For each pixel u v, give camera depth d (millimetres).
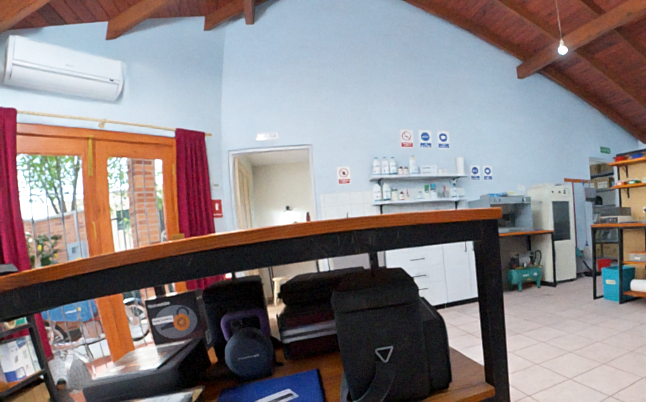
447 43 3936
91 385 477
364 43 3381
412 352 625
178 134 2197
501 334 700
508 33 4019
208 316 864
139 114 1845
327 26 3103
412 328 620
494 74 4385
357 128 3551
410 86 3792
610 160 5930
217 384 745
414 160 3826
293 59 2997
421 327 640
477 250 671
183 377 638
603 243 7149
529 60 4290
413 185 4030
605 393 1686
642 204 3601
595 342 2447
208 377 719
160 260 361
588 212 5706
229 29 2520
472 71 4199
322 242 493
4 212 907
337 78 3311
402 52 3650
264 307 988
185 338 975
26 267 1076
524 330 2882
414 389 640
